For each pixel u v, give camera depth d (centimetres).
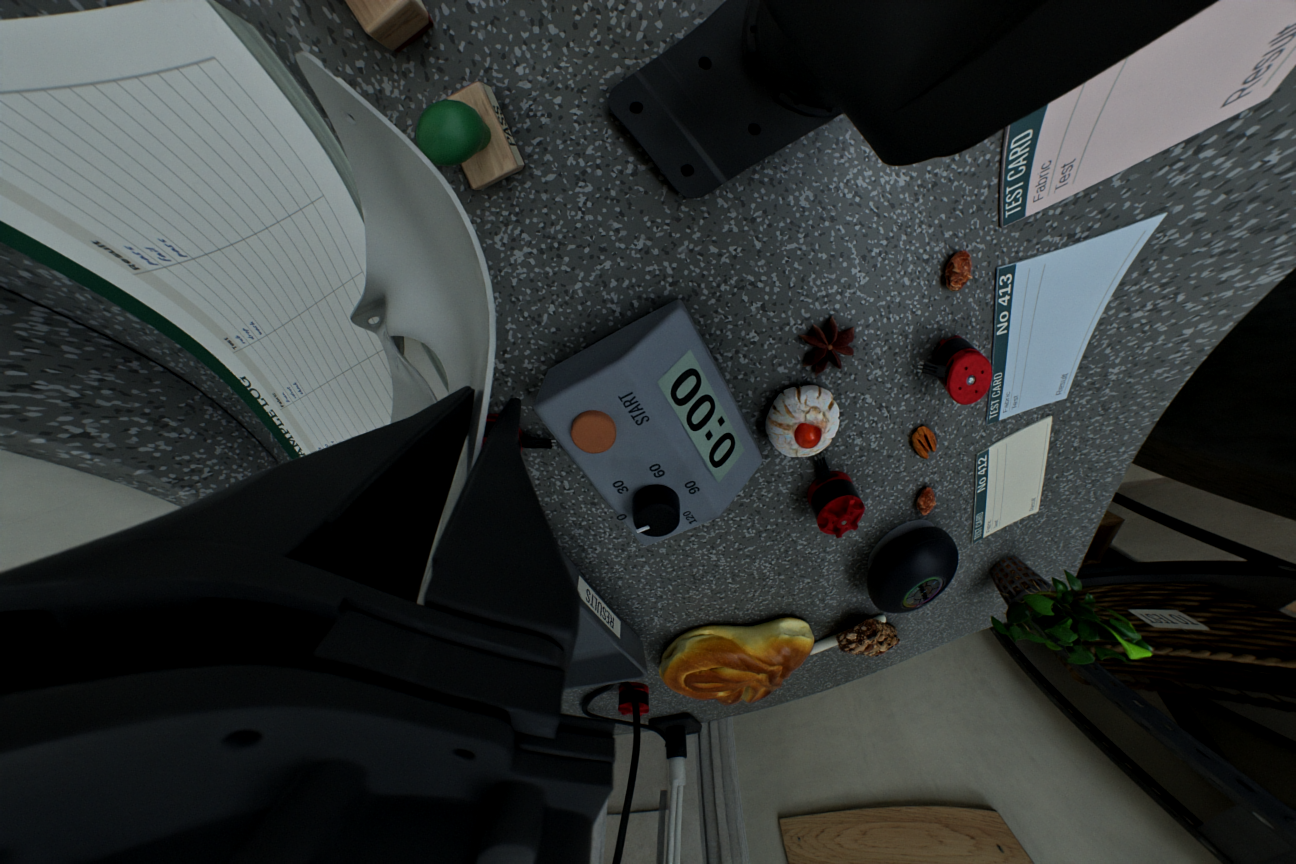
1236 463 62.8
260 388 24.2
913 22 6.9
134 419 23.2
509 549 6.4
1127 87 17.9
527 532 7.0
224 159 17.5
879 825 99.4
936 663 124.9
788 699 51.5
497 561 6.1
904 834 97.2
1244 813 79.6
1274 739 99.0
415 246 13.4
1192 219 21.1
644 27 16.3
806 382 26.6
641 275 23.2
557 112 18.4
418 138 14.0
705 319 24.5
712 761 123.8
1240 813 80.2
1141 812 94.6
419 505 9.3
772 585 36.8
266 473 5.8
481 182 18.5
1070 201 20.1
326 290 21.1
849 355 24.5
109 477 22.7
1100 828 93.8
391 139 9.2
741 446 25.6
